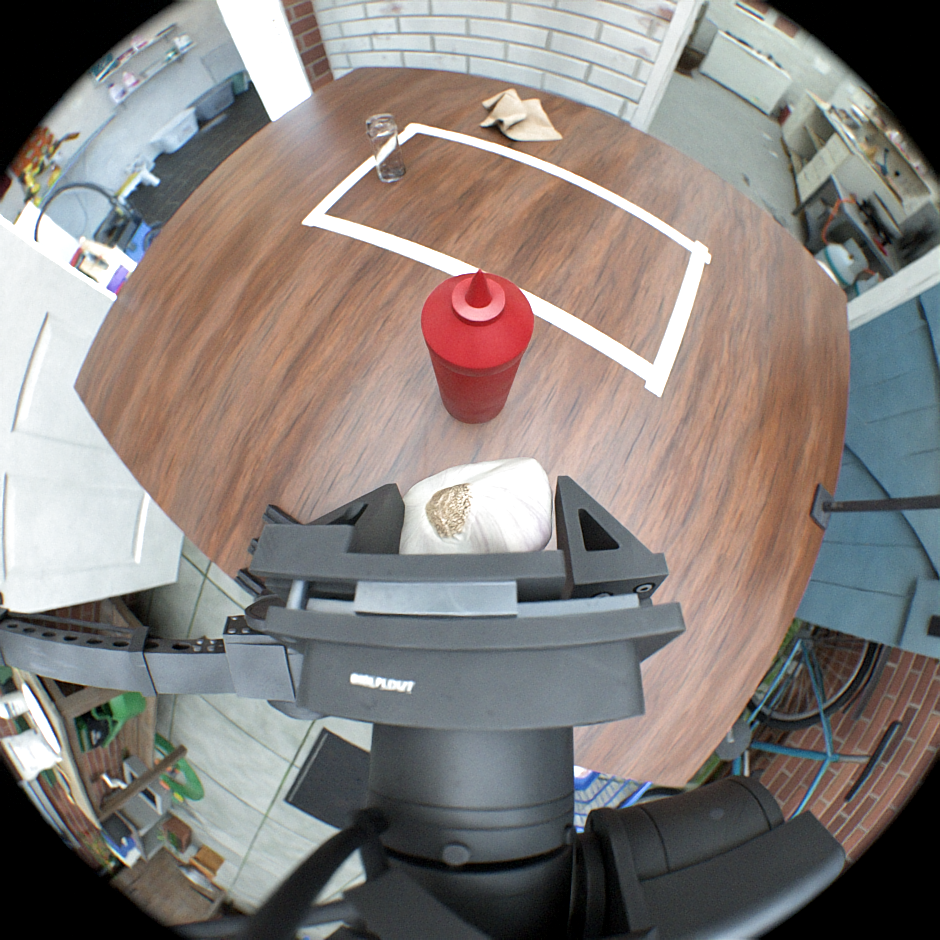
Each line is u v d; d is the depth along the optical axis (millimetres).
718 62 1248
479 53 494
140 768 922
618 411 424
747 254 455
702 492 415
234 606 1112
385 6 326
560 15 293
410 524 144
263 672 186
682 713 384
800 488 415
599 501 414
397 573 86
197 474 416
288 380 427
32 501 395
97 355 437
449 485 144
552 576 82
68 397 481
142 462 417
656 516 412
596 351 431
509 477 130
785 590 400
